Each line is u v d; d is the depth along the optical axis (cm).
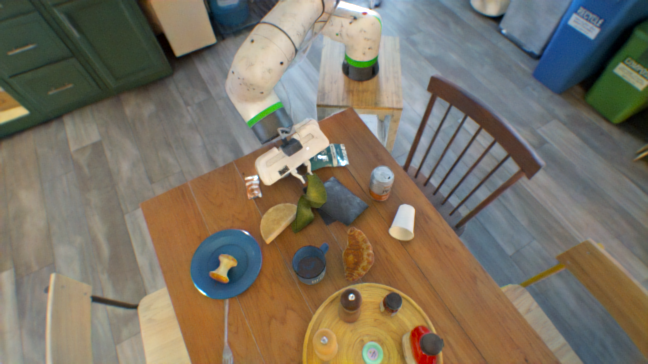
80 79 202.0
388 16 271.3
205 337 86.3
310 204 102.5
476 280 92.8
